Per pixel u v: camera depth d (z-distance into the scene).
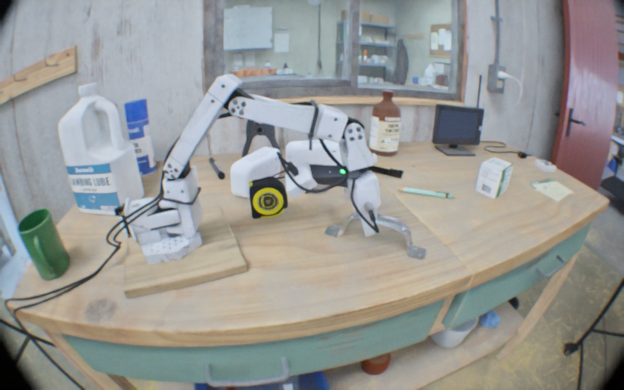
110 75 0.612
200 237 0.399
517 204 0.525
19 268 1.082
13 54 0.409
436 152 0.842
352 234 0.444
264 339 0.288
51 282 0.262
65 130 0.376
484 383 0.786
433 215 0.495
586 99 0.912
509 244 0.397
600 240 1.512
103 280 0.301
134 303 0.278
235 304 0.303
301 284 0.341
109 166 0.421
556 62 0.989
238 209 0.510
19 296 0.204
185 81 0.692
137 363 0.284
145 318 0.260
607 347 0.608
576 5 0.667
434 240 0.424
